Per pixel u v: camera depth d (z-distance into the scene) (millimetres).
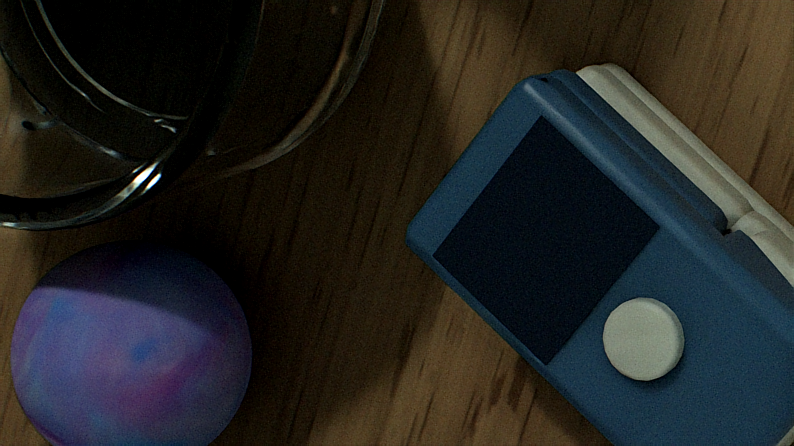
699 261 258
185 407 295
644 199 260
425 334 310
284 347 319
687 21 287
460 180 268
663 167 268
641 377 261
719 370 260
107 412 291
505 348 306
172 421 295
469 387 309
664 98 291
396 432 315
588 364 266
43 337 291
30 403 295
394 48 304
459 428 311
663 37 289
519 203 265
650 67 290
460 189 268
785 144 286
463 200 268
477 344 307
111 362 289
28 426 338
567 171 262
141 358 290
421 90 303
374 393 315
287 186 314
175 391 293
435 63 302
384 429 315
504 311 268
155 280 295
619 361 262
